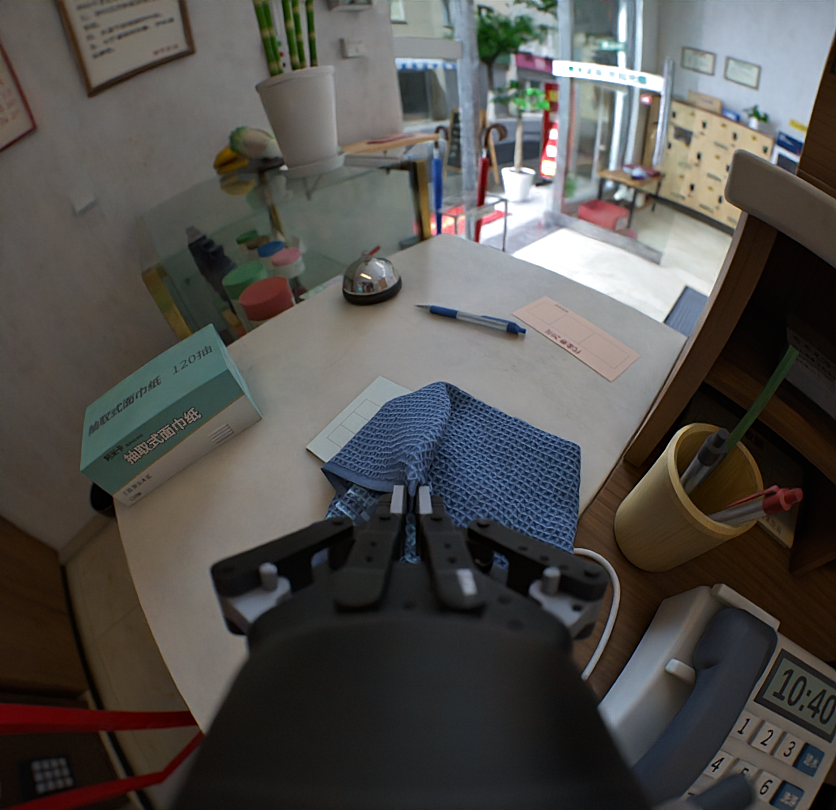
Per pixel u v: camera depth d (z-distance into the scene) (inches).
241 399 11.74
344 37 27.38
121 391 10.65
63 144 14.67
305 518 10.15
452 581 3.17
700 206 104.64
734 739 3.03
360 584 3.05
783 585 6.38
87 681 22.43
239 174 25.06
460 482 9.78
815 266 5.90
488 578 3.74
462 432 11.22
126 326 33.27
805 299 6.84
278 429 12.53
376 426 11.22
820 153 3.69
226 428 11.99
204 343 11.84
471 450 10.67
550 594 3.66
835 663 2.91
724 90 64.12
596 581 3.42
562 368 13.41
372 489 9.08
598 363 13.42
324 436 11.96
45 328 23.94
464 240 21.83
